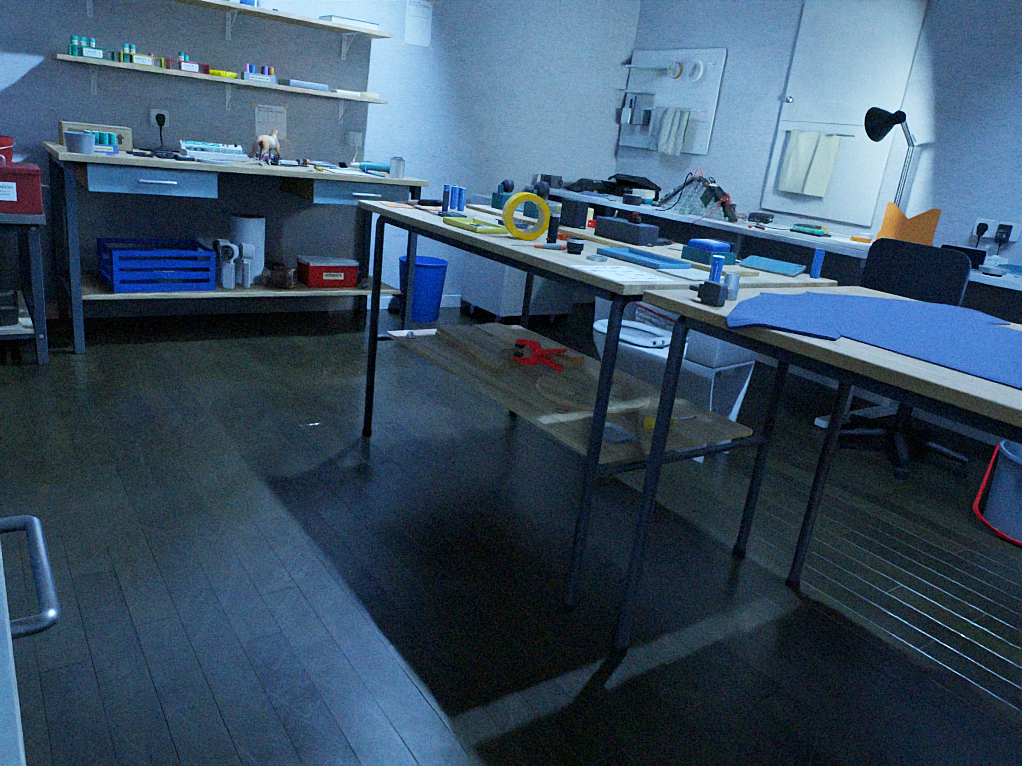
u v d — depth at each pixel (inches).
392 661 58.53
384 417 106.91
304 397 110.76
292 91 137.88
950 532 92.49
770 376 152.71
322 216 155.08
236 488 82.05
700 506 91.27
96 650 55.91
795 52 149.84
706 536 84.12
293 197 150.53
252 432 96.67
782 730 56.29
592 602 69.33
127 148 123.31
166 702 51.90
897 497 100.97
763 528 87.63
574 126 183.37
